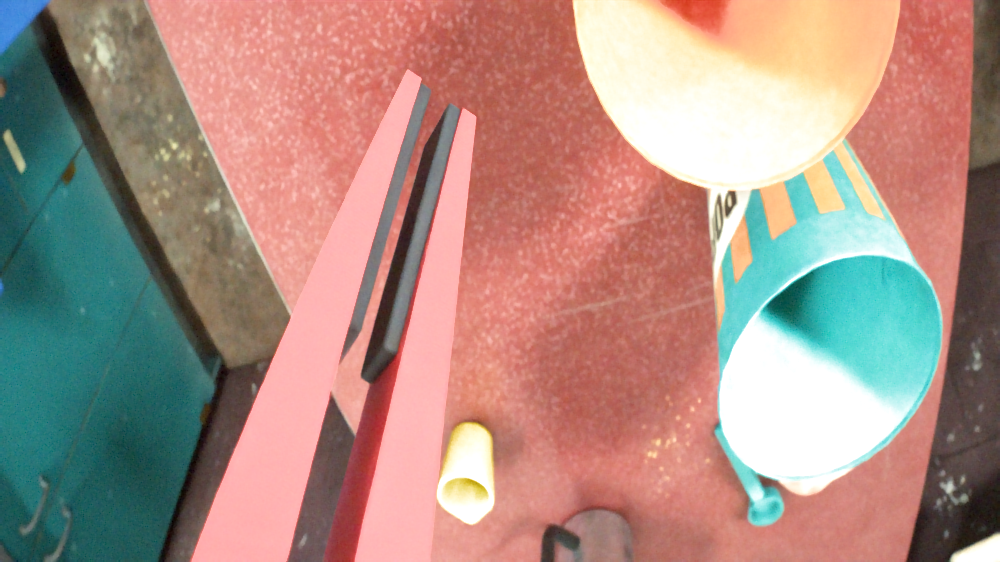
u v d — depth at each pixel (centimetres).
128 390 156.3
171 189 167.9
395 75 42.4
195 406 181.1
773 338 38.9
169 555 159.5
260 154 46.4
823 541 63.4
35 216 134.0
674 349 51.5
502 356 53.7
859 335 35.6
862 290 36.2
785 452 34.5
